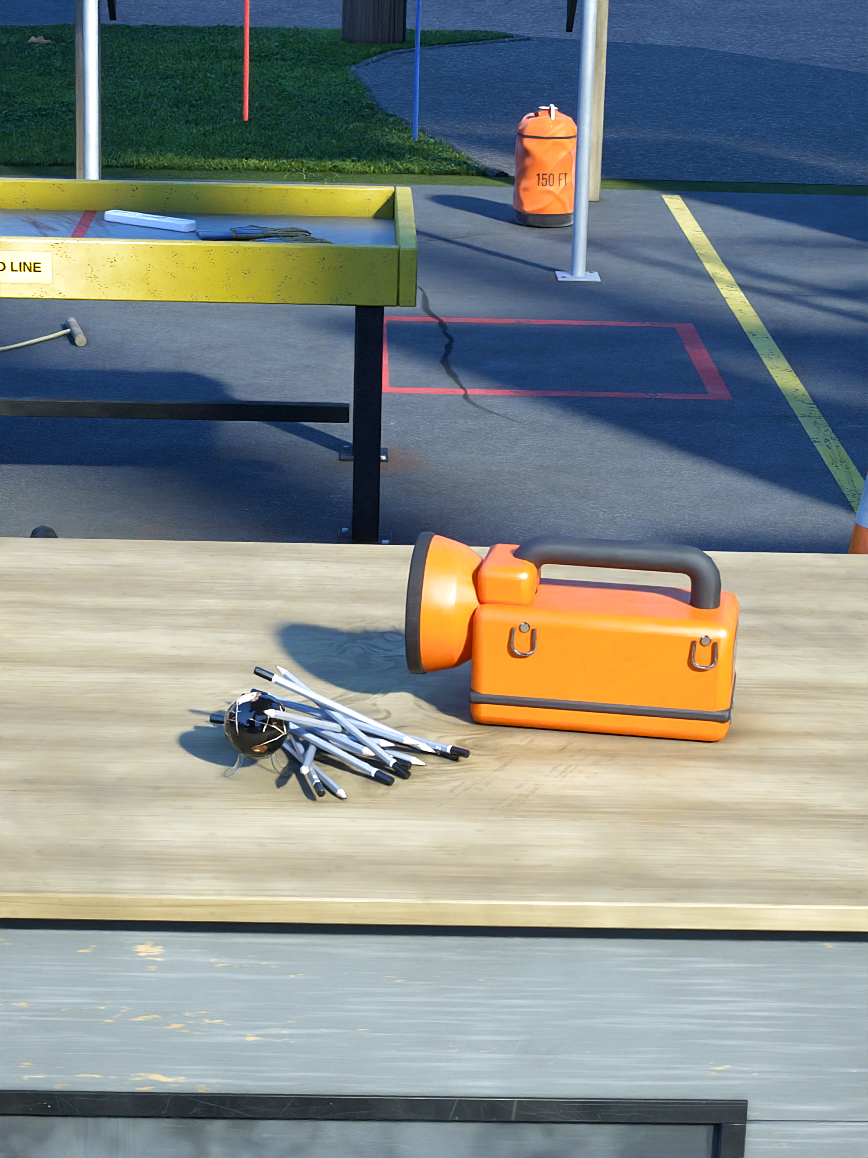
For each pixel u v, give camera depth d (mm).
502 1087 2261
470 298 8987
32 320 8489
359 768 2419
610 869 2247
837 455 7217
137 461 6964
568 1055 2254
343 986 2231
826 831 2336
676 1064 2259
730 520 6611
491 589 2526
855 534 5573
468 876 2225
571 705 2528
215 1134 3247
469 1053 2251
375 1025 2242
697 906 2187
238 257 6137
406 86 13884
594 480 6917
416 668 2558
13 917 2174
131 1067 2247
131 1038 2239
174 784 2395
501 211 10546
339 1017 2239
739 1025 2251
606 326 8641
